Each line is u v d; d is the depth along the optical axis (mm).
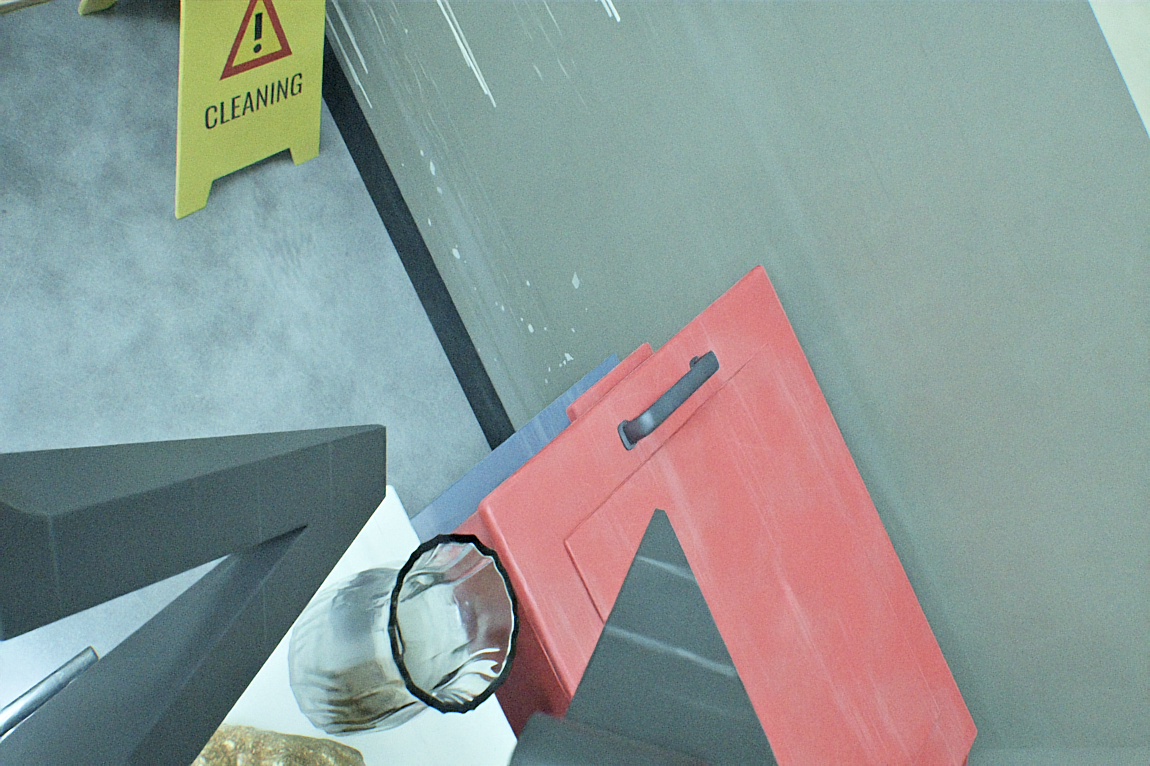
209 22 1164
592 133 1106
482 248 1387
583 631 679
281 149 1460
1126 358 728
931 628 995
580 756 51
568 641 670
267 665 523
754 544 798
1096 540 807
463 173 1349
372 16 1374
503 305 1403
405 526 594
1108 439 764
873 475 976
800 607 811
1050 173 719
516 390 1470
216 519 103
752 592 782
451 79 1282
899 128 802
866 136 830
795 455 858
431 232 1484
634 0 976
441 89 1310
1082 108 683
